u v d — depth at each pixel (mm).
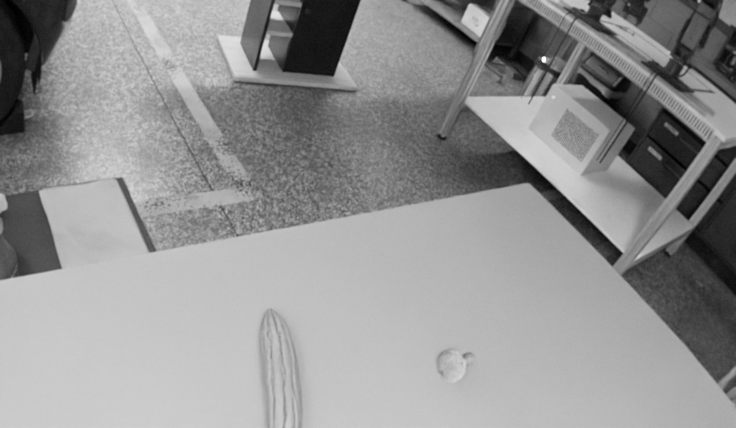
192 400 511
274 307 635
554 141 2523
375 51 3364
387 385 602
